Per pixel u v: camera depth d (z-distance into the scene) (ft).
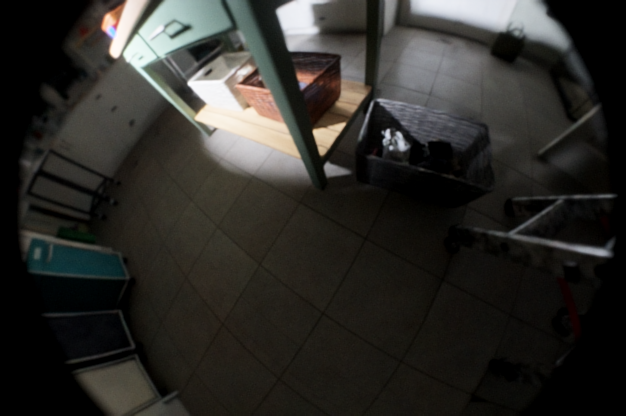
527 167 2.145
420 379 1.509
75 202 4.179
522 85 2.846
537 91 2.671
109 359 1.609
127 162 5.485
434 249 2.123
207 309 2.444
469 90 3.089
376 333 1.884
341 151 3.091
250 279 2.519
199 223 3.172
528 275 1.595
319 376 1.784
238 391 1.824
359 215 2.556
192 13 0.688
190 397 1.826
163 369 2.085
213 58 5.424
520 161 2.221
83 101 3.318
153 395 1.607
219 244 2.880
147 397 1.499
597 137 1.049
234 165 3.574
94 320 1.831
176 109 5.950
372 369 1.702
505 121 2.584
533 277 1.556
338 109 2.569
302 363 1.894
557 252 0.687
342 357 1.841
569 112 2.105
